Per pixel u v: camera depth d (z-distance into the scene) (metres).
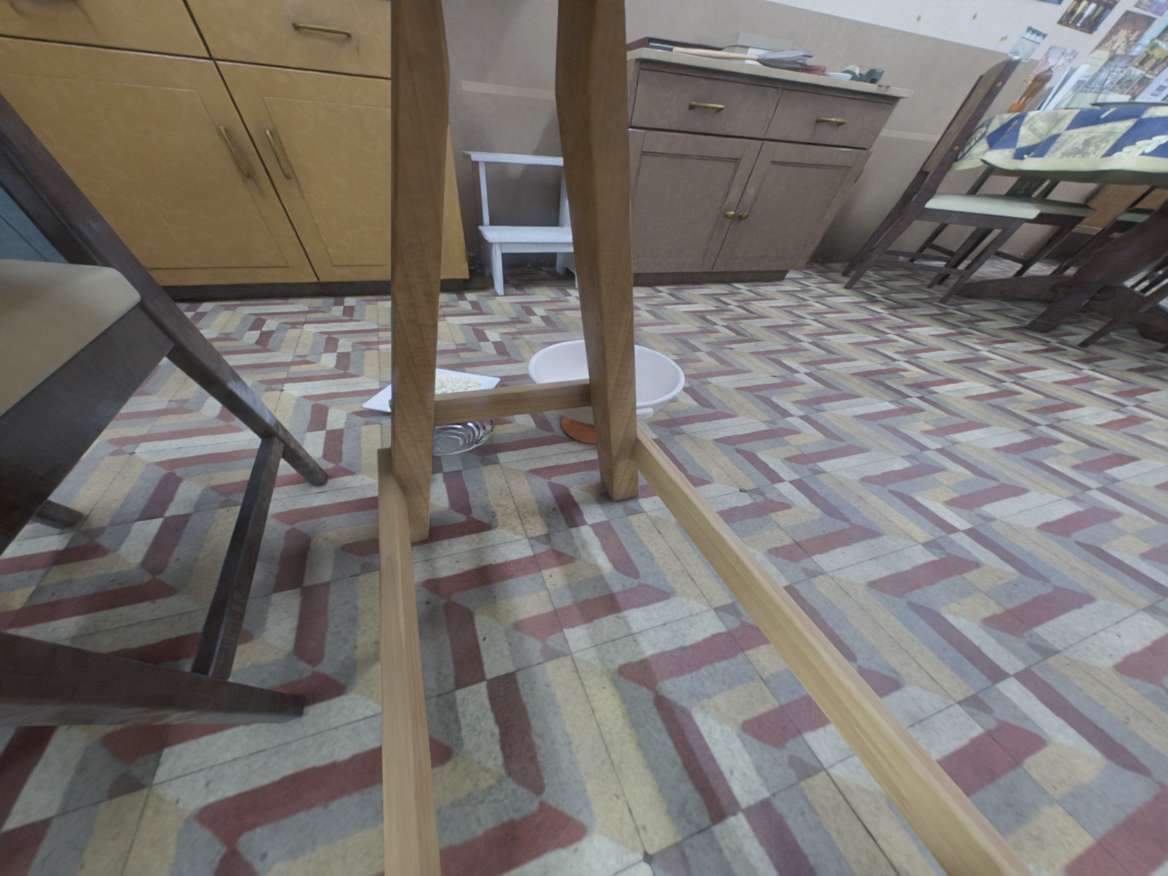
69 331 0.244
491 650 0.462
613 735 0.404
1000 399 1.057
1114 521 0.707
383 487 0.415
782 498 0.698
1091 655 0.505
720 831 0.352
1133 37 1.744
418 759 0.249
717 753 0.398
